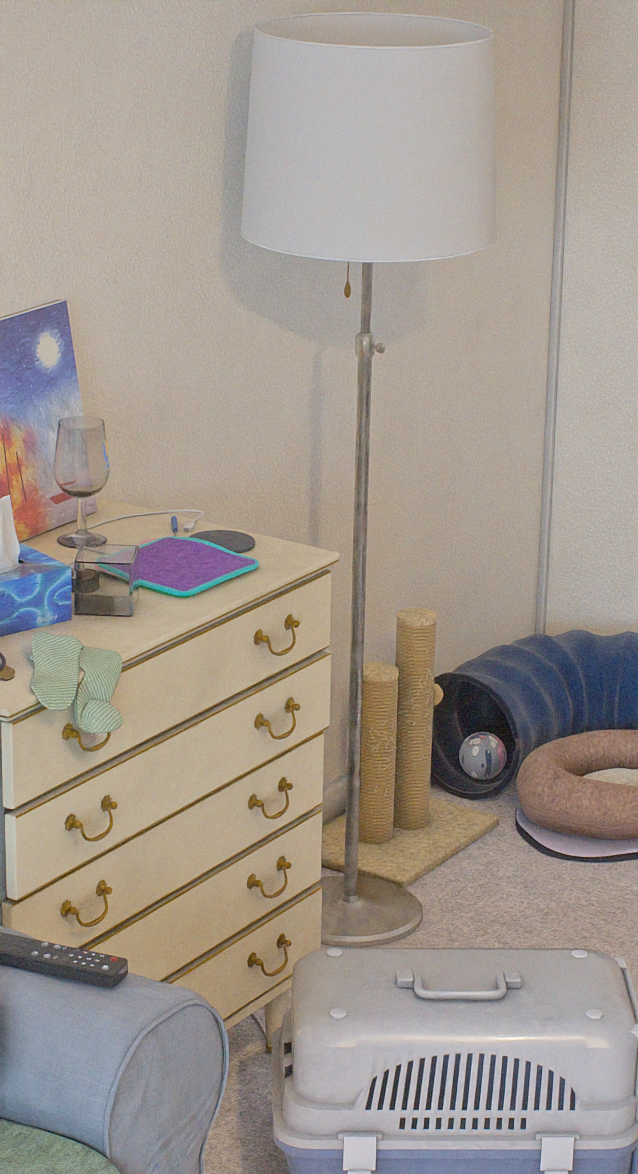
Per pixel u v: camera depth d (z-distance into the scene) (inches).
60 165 160.81
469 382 206.42
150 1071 124.82
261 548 160.05
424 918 187.58
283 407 185.93
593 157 209.81
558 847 197.34
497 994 151.36
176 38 167.62
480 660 207.06
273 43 164.47
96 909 147.01
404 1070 148.79
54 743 140.48
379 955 156.44
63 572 147.14
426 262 197.72
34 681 139.29
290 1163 151.24
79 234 163.65
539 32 204.74
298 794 162.07
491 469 211.98
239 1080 166.48
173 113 168.95
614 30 205.91
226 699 153.07
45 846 141.40
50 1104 124.30
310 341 187.07
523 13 202.20
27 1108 125.08
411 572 204.85
